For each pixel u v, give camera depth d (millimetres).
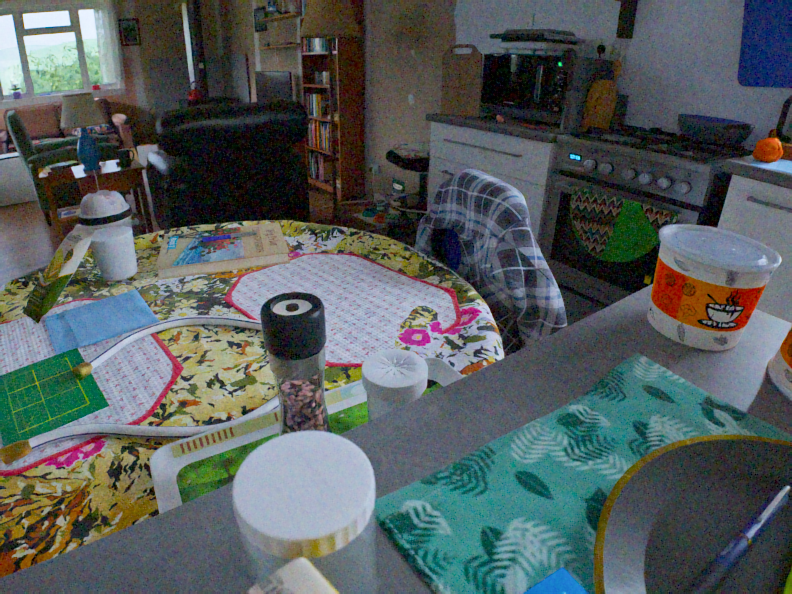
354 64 3621
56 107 5203
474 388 387
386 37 3369
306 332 405
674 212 1495
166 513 272
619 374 402
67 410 563
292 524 174
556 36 1971
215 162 2664
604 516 257
